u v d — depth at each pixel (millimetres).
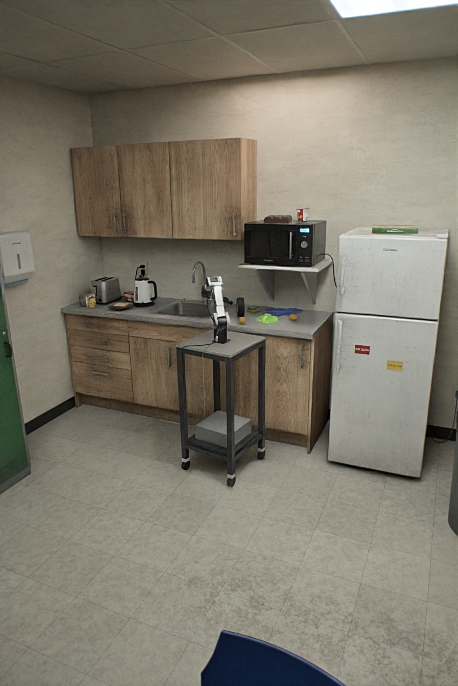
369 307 2980
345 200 3523
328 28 2468
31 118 3590
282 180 3664
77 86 3776
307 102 3441
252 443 3313
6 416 3098
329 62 3173
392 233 2997
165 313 3810
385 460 3212
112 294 4199
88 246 4327
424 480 3201
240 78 3579
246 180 3550
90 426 4015
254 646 1186
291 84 3450
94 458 3538
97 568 2505
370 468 3273
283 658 1156
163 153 3643
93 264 4415
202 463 3454
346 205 3530
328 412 4032
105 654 2031
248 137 3676
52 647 2064
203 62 3129
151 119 3949
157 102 3888
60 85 3720
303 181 3605
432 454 3506
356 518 2851
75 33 2459
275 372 3474
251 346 3097
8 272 3398
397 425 3113
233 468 3141
